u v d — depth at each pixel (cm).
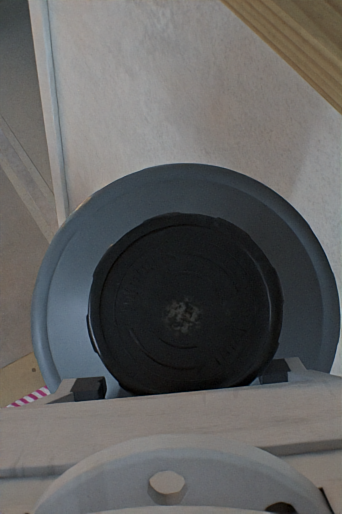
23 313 169.8
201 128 69.1
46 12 94.6
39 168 198.1
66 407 15.0
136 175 26.0
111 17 76.2
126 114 86.3
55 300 25.4
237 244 17.9
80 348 24.8
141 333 17.7
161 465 9.2
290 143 55.7
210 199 25.5
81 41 88.6
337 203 53.6
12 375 81.3
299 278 25.1
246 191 25.8
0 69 222.1
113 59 81.6
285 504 9.9
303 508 9.2
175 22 63.4
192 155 74.2
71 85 101.3
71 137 114.6
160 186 25.8
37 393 80.2
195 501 9.2
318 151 52.6
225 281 17.8
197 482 9.2
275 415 13.3
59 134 119.2
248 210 25.5
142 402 14.9
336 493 9.6
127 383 17.5
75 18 86.6
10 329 166.9
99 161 106.4
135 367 17.6
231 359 17.6
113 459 9.3
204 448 9.2
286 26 21.2
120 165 98.0
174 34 64.7
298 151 55.2
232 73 58.6
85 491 9.2
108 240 25.2
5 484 11.8
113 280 17.9
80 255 25.4
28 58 226.5
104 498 9.3
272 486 9.2
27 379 81.2
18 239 182.8
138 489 9.2
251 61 55.1
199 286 17.8
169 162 81.0
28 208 189.3
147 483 9.2
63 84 104.7
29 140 204.3
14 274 176.3
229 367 17.5
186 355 17.6
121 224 25.3
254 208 25.6
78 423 14.0
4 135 204.5
